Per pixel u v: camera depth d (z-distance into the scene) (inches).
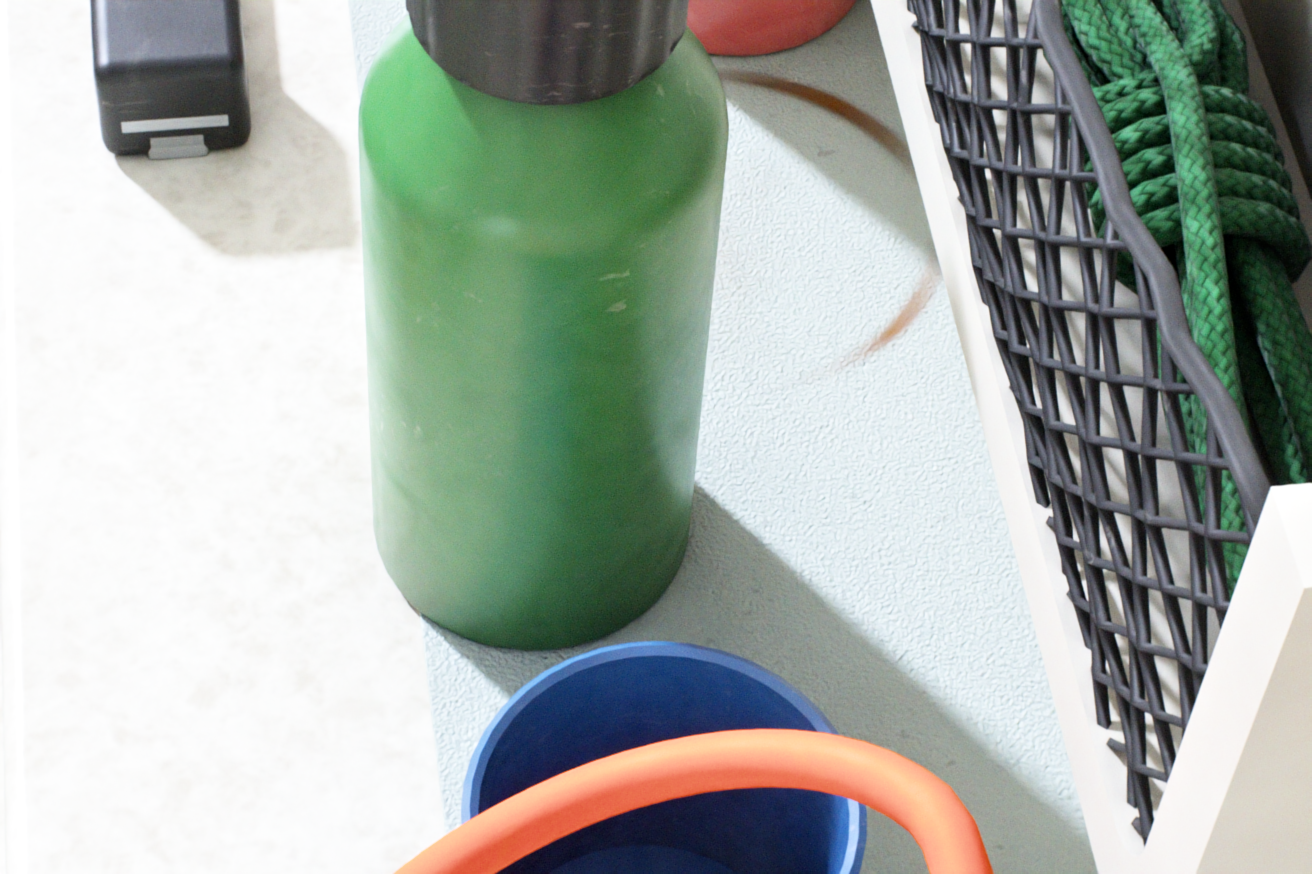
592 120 24.15
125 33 31.90
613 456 26.86
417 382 26.41
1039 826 28.16
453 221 24.50
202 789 28.05
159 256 31.89
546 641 28.89
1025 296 20.99
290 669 28.88
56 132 32.87
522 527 27.43
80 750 28.25
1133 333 23.28
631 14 23.22
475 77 23.71
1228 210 22.44
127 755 28.24
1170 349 18.29
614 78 23.73
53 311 31.38
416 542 28.34
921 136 24.77
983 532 30.15
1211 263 21.66
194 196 32.41
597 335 25.42
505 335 25.32
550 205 24.31
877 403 31.07
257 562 29.61
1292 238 22.76
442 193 24.46
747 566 29.78
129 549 29.63
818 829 25.76
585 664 25.30
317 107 33.26
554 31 23.15
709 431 30.76
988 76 21.44
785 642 29.26
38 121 32.96
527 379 25.75
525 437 26.38
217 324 31.37
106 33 31.90
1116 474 22.46
